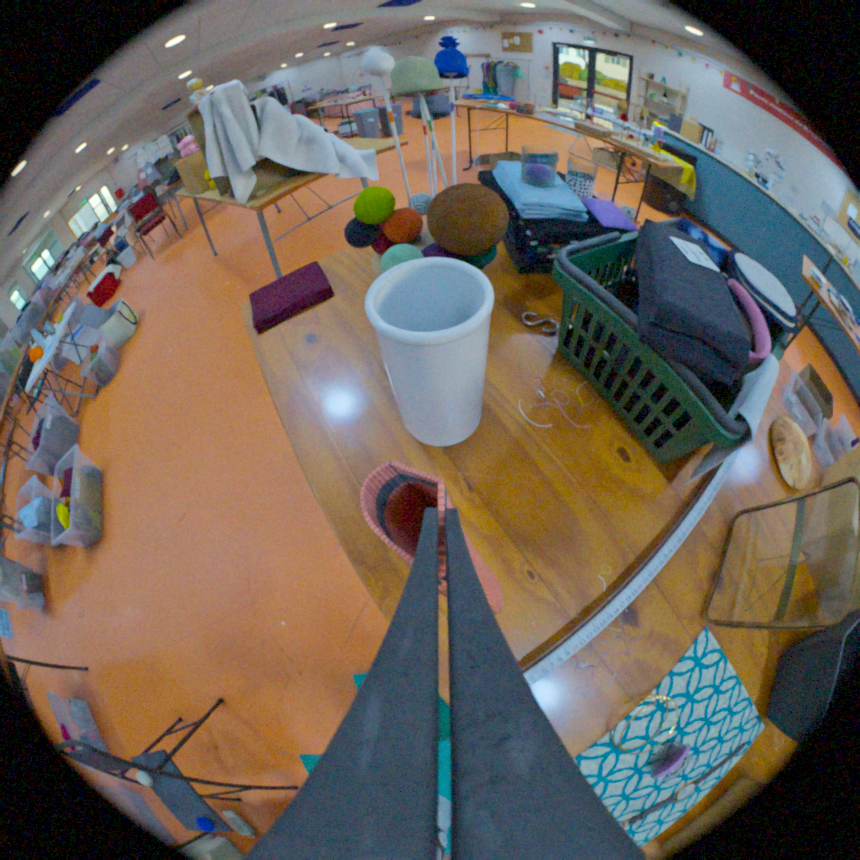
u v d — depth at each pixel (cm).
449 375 28.6
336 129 469.7
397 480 14.3
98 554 110.4
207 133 60.4
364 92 325.8
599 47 191.1
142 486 128.2
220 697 81.5
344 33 325.3
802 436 31.4
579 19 150.7
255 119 71.0
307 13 139.7
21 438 178.4
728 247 192.2
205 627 96.3
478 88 437.0
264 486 123.4
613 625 29.4
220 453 132.4
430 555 7.6
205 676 85.6
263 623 98.0
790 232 110.0
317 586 104.4
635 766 18.1
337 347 51.1
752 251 167.5
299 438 44.1
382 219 42.9
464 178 241.5
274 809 52.8
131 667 81.6
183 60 114.6
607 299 29.6
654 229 30.8
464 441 41.8
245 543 112.8
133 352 183.0
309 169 97.6
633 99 248.4
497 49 329.7
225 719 76.4
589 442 40.1
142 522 118.8
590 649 28.5
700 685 21.9
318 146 91.2
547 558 34.3
